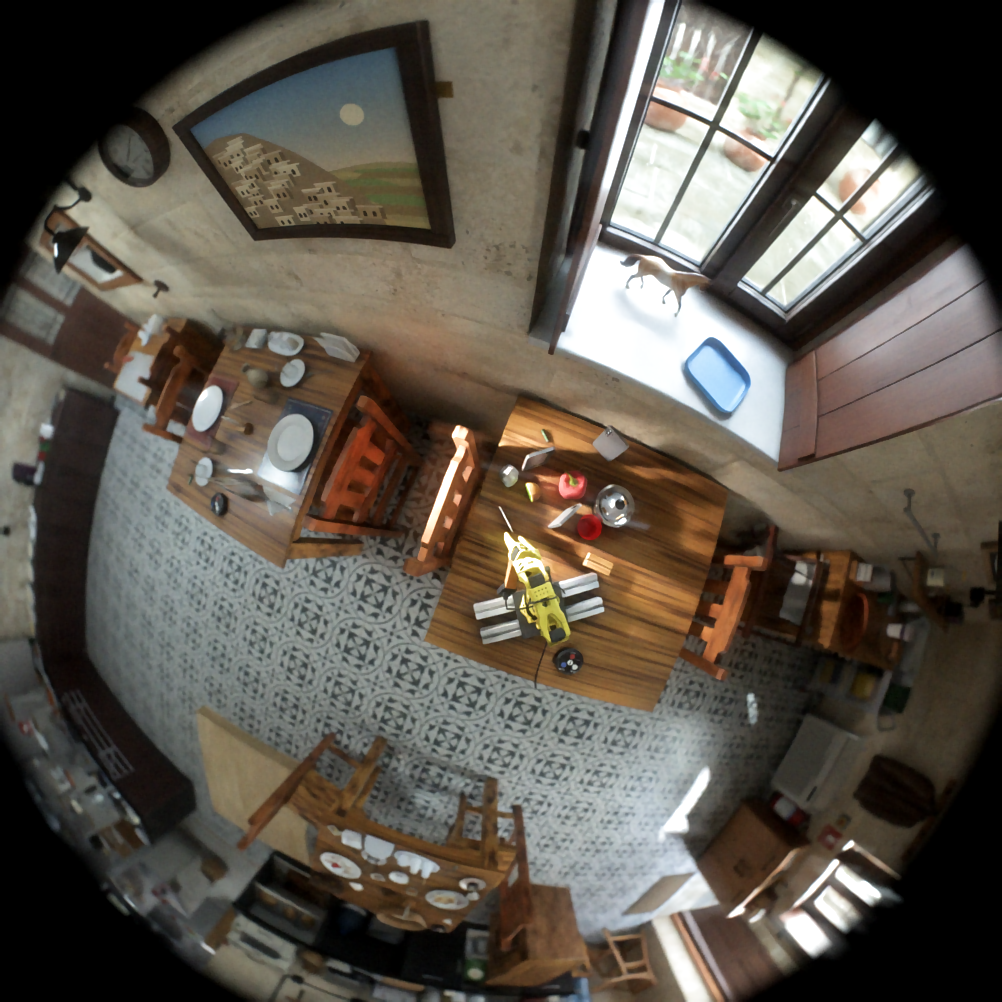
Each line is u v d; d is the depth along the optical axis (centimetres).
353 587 171.8
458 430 83.8
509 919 80.3
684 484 100.1
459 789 160.4
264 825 91.6
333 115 20.0
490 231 44.4
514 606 92.9
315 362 104.2
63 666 110.4
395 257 57.1
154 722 158.0
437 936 115.6
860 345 37.8
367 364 109.4
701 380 69.4
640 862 150.6
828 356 50.1
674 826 154.2
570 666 92.7
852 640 81.4
